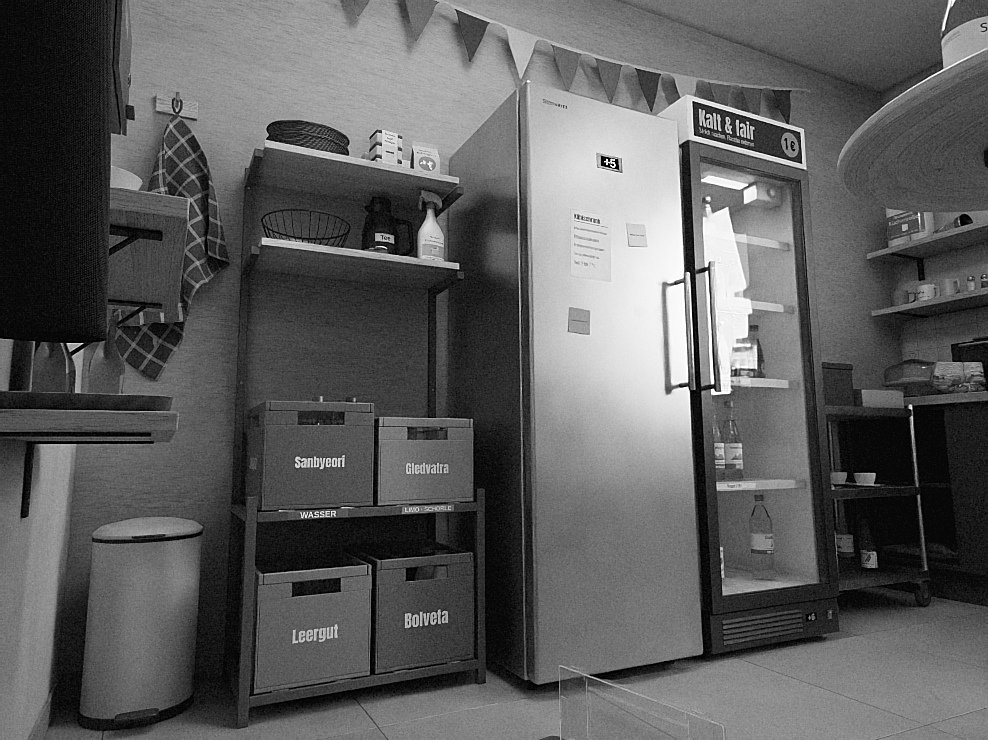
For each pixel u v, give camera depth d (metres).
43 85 0.561
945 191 1.084
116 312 1.962
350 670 1.790
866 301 3.663
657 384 2.107
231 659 1.983
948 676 2.003
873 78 3.781
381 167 2.141
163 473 2.035
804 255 2.531
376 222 2.270
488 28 2.765
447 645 1.918
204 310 2.142
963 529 2.879
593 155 2.102
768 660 2.153
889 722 1.663
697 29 3.320
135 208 0.844
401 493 1.911
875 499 3.410
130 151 2.103
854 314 3.604
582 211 2.057
